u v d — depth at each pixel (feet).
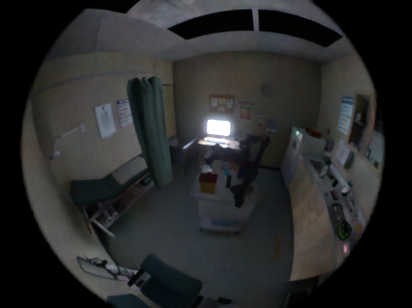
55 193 1.179
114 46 2.706
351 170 1.462
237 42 4.313
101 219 3.251
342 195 1.525
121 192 3.916
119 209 4.190
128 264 2.097
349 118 1.643
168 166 5.871
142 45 3.778
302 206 3.290
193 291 0.892
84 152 3.385
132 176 4.801
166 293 0.934
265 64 5.229
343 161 1.933
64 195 1.895
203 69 7.246
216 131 8.548
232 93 7.255
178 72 8.150
